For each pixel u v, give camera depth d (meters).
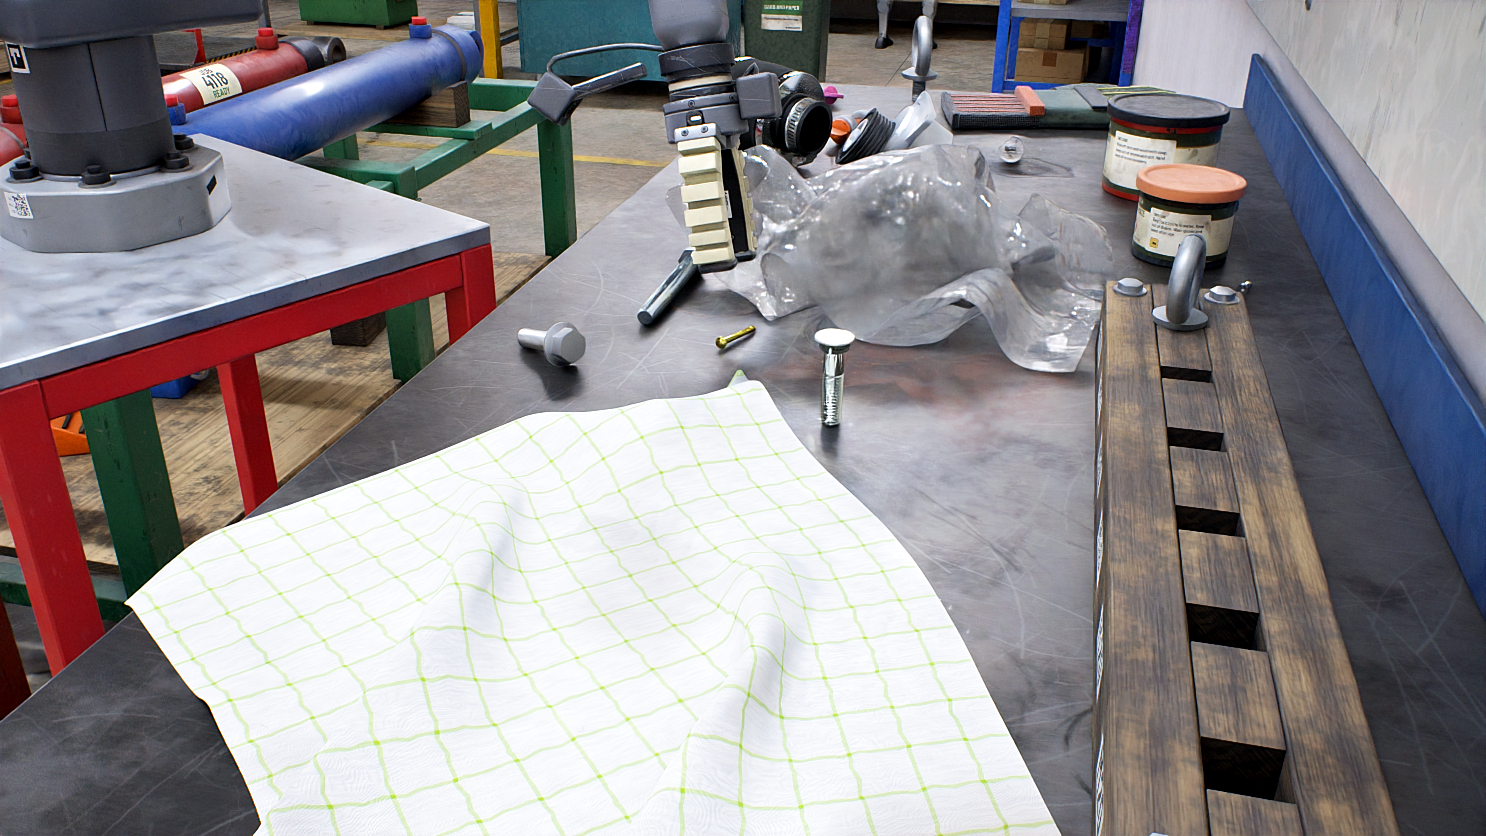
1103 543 0.514
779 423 0.655
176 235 0.943
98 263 0.895
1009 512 0.599
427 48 2.348
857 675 0.484
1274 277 0.901
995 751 0.445
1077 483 0.625
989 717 0.462
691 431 0.630
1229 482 0.535
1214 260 0.913
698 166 0.733
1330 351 0.779
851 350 0.775
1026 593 0.538
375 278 0.922
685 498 0.604
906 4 7.337
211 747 0.447
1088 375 0.744
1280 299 0.861
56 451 0.775
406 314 2.182
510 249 3.575
